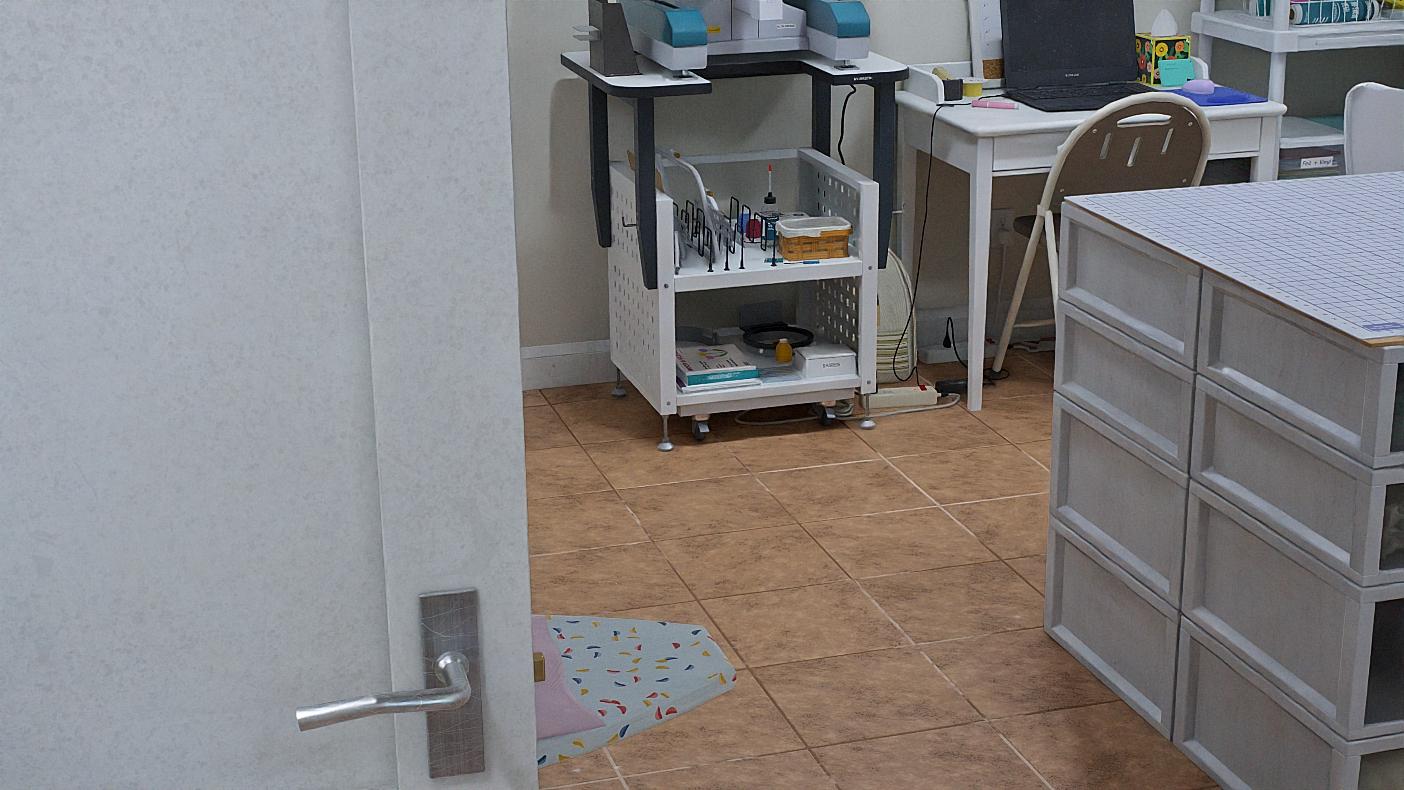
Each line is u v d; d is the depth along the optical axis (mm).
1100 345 3696
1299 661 3169
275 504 1474
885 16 5519
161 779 1514
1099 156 5092
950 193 5725
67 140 1365
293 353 1445
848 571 4308
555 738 1787
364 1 1373
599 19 4853
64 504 1436
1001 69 5572
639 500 4721
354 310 1447
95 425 1425
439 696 1466
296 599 1499
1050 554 3948
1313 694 3131
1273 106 5270
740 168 5527
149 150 1380
